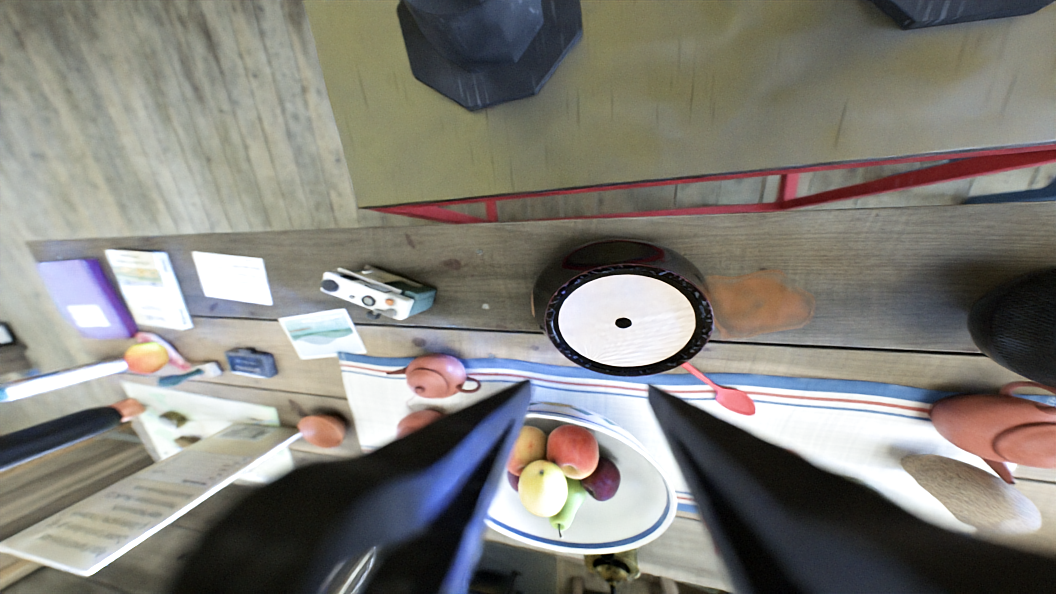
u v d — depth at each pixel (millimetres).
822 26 234
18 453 468
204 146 1245
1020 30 212
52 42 1242
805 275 268
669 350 204
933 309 255
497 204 1052
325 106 1073
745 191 876
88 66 1245
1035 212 222
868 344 276
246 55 1075
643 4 253
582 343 217
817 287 269
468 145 323
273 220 1293
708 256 281
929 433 288
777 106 256
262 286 421
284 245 389
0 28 1277
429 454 50
